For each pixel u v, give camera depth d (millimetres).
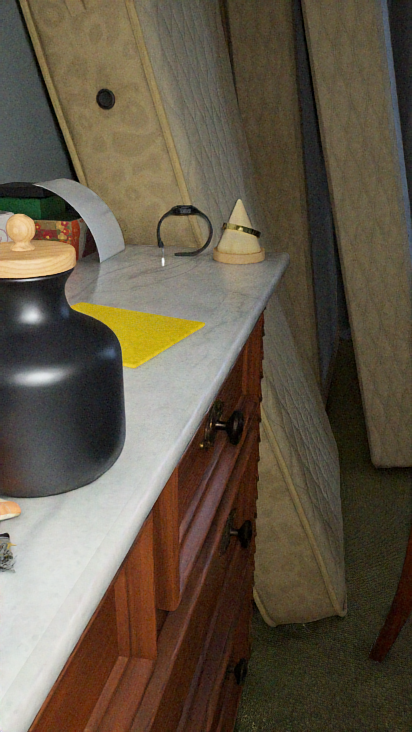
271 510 1141
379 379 1734
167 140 919
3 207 852
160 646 548
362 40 1449
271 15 1658
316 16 1460
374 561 1488
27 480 313
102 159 953
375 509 1683
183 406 436
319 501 1252
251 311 647
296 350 1521
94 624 398
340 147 1548
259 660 1218
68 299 686
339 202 1597
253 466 939
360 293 1665
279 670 1197
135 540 398
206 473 684
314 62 1496
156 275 789
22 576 276
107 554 292
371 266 1632
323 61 1489
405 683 1171
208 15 1295
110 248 887
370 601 1366
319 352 2057
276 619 1250
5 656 235
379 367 1723
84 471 323
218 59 1327
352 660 1219
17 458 307
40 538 300
